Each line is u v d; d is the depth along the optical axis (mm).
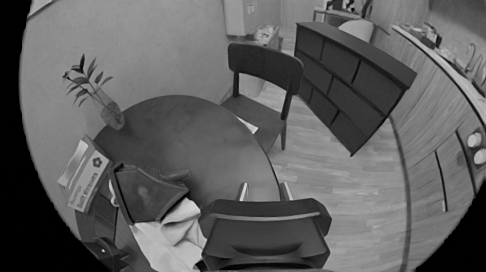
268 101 1460
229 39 1256
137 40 451
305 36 1121
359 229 435
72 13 135
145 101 429
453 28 454
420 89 688
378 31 1527
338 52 856
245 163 283
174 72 717
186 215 150
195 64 886
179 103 430
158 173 192
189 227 131
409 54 867
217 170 266
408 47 880
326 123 1143
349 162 872
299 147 1035
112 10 294
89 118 254
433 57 537
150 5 461
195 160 280
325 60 992
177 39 688
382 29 1454
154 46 551
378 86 631
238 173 263
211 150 306
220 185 238
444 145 315
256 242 53
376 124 674
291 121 1249
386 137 977
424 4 772
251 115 763
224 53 1224
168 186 164
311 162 922
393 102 549
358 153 918
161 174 189
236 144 322
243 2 983
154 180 153
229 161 286
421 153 507
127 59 421
